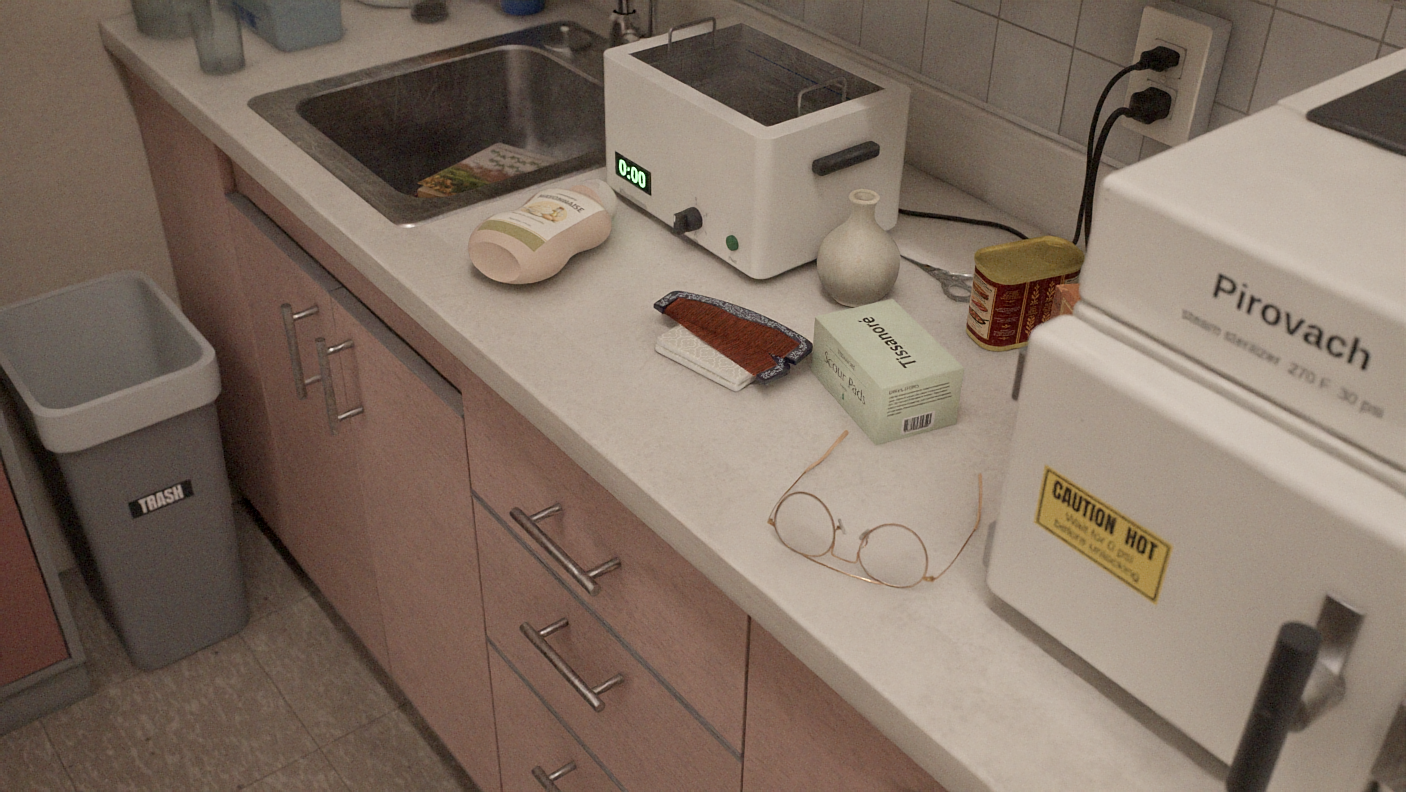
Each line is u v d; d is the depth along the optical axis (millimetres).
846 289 1327
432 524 1633
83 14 1939
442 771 2003
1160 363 844
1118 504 864
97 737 2042
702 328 1287
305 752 2026
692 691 1234
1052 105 1437
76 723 2063
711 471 1144
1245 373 809
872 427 1174
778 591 1028
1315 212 808
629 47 1464
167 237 2150
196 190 1931
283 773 1995
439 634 1759
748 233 1353
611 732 1418
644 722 1342
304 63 1836
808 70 1457
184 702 2100
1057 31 1399
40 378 2104
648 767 1373
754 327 1278
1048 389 877
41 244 2052
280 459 2077
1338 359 757
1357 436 765
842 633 994
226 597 2164
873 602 1021
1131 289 854
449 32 1937
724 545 1069
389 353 1547
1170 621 863
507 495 1417
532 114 1937
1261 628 807
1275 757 767
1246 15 1229
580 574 1239
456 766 2011
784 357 1240
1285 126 906
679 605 1195
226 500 2078
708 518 1095
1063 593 933
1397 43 1132
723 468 1147
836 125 1334
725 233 1384
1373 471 764
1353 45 1161
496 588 1537
